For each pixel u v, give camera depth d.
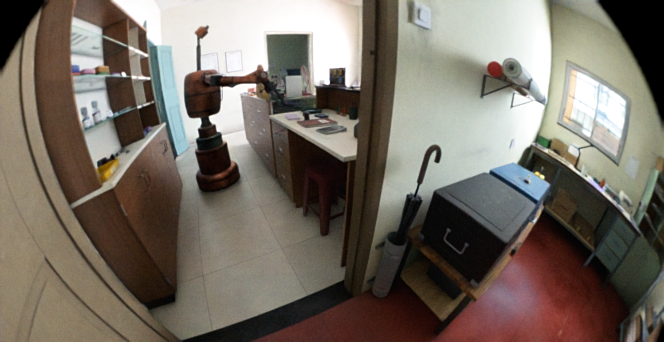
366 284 1.207
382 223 0.925
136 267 0.884
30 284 0.131
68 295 0.262
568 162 1.225
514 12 0.479
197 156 1.983
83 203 0.568
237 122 4.087
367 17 0.440
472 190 0.823
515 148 1.392
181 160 3.104
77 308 0.282
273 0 2.704
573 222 1.327
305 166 1.721
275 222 1.775
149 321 0.669
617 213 0.646
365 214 0.866
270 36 5.131
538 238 1.542
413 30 0.450
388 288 1.124
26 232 0.142
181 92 3.125
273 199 2.048
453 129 0.802
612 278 0.780
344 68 1.454
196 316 1.086
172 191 1.684
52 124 0.305
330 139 1.110
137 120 1.122
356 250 1.015
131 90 0.963
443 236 0.827
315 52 3.848
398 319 1.097
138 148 1.002
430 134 0.750
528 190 0.873
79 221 0.584
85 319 0.297
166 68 2.398
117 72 0.807
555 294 1.014
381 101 0.575
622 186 0.659
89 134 0.686
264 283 1.304
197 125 3.690
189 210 1.937
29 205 0.154
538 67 0.925
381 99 0.571
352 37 3.902
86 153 0.488
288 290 1.267
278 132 1.684
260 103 1.942
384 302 1.190
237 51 3.155
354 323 1.094
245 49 3.208
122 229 0.749
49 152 0.347
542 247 1.438
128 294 0.589
